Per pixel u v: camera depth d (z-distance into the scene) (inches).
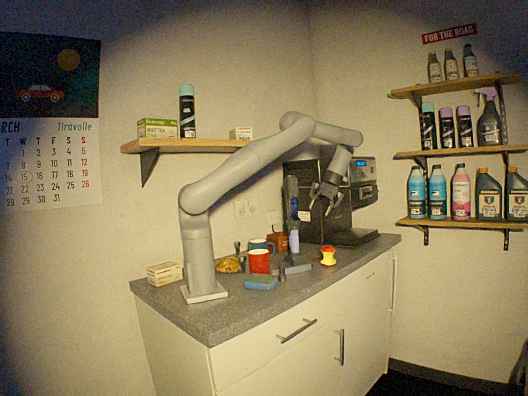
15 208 28.74
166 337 33.13
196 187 32.51
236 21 54.57
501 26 41.34
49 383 29.32
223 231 52.61
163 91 44.03
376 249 49.94
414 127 56.93
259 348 30.71
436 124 53.60
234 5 54.09
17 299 28.10
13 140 28.44
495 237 46.90
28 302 29.13
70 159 34.05
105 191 37.73
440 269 54.98
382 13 58.10
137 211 41.20
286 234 56.61
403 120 58.44
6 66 26.85
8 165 28.08
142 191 41.82
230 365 27.70
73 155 34.34
